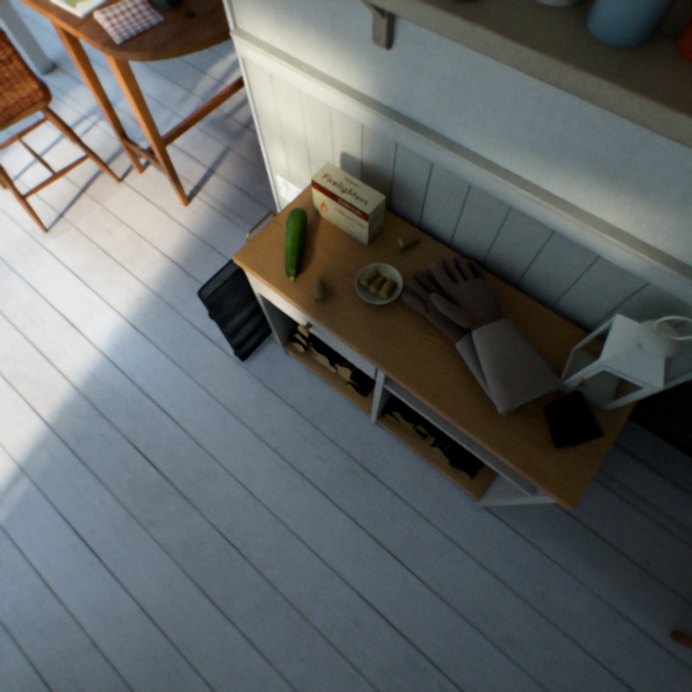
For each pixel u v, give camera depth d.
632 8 0.365
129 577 1.271
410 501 1.331
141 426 1.451
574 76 0.389
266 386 1.525
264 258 0.961
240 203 1.821
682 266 0.644
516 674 1.151
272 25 0.839
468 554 1.270
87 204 1.844
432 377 0.839
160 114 2.051
